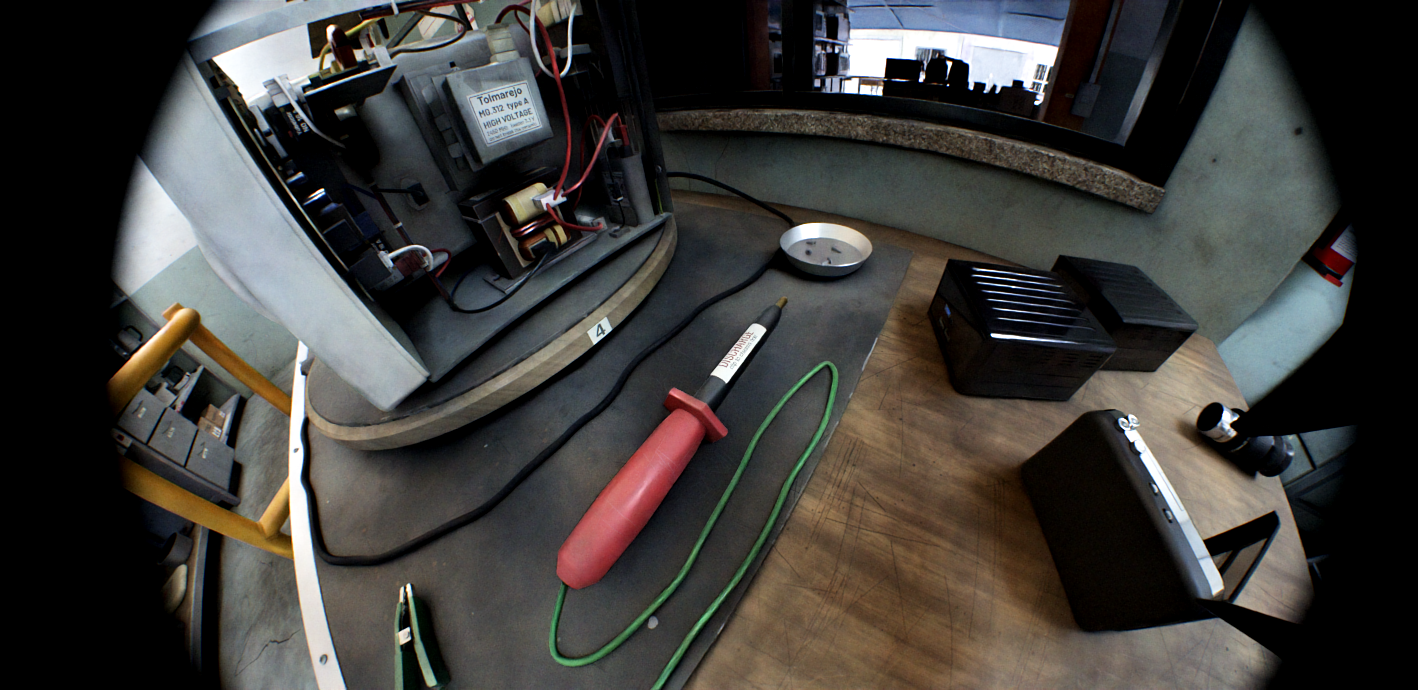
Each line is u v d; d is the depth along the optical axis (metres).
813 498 0.195
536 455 0.225
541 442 0.233
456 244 0.276
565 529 0.186
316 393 0.228
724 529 0.183
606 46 0.225
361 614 0.135
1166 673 0.083
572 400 0.260
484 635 0.138
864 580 0.158
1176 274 0.241
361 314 0.149
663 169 0.329
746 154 0.501
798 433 0.225
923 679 0.119
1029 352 0.190
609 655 0.136
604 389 0.266
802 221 0.472
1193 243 0.213
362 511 0.188
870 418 0.232
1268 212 0.141
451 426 0.216
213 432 1.127
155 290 0.850
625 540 0.159
